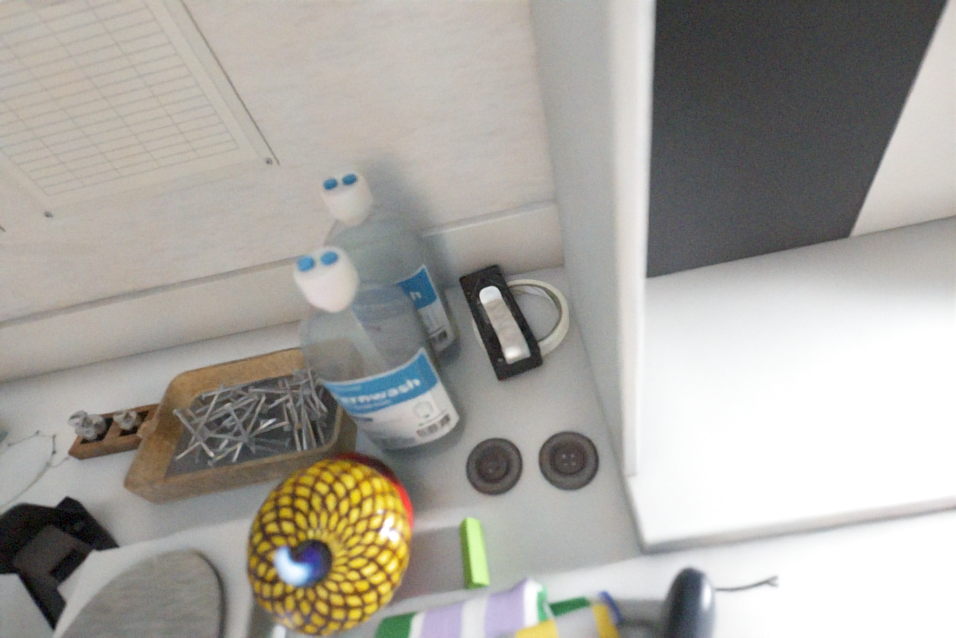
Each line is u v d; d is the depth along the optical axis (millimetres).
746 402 334
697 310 398
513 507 345
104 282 502
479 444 381
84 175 413
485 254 494
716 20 283
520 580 312
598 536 320
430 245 480
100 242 467
